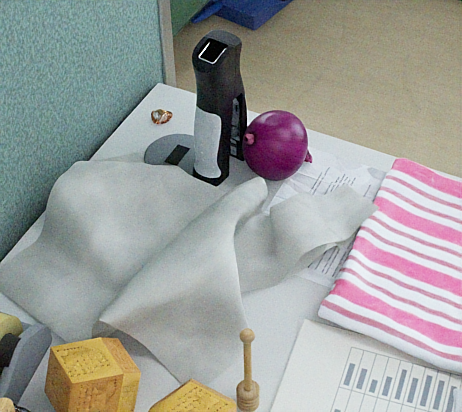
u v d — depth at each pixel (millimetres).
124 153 960
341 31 2353
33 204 892
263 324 795
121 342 782
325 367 758
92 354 690
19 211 871
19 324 747
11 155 825
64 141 909
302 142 882
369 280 807
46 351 770
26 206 881
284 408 730
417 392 738
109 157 956
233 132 923
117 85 976
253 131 884
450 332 767
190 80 2205
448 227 859
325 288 823
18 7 755
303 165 942
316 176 929
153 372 759
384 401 732
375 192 911
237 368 761
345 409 728
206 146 883
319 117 2096
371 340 778
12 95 793
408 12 2420
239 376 755
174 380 753
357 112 2108
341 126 2072
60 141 901
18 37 771
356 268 809
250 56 2275
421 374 751
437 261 827
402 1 2461
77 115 916
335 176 929
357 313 775
